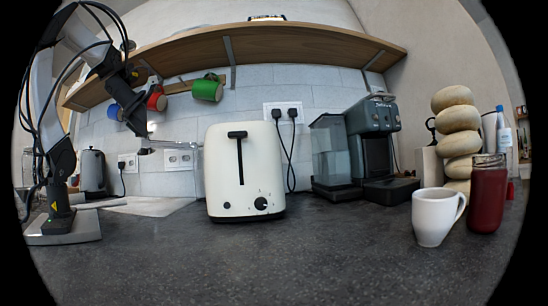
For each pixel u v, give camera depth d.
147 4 0.591
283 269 0.132
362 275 0.099
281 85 0.596
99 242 0.119
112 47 0.196
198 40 0.401
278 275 0.123
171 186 0.547
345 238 0.178
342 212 0.283
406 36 0.389
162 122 0.559
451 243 0.075
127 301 0.052
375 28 0.558
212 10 0.610
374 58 0.510
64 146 0.112
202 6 0.609
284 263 0.143
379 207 0.265
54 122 0.081
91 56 0.144
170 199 0.495
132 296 0.061
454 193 0.090
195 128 0.565
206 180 0.284
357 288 0.085
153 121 0.554
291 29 0.404
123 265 0.097
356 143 0.359
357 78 0.621
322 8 0.652
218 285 0.107
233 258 0.157
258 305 0.084
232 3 0.620
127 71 0.270
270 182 0.284
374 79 0.629
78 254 0.065
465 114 0.115
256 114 0.582
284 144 0.582
